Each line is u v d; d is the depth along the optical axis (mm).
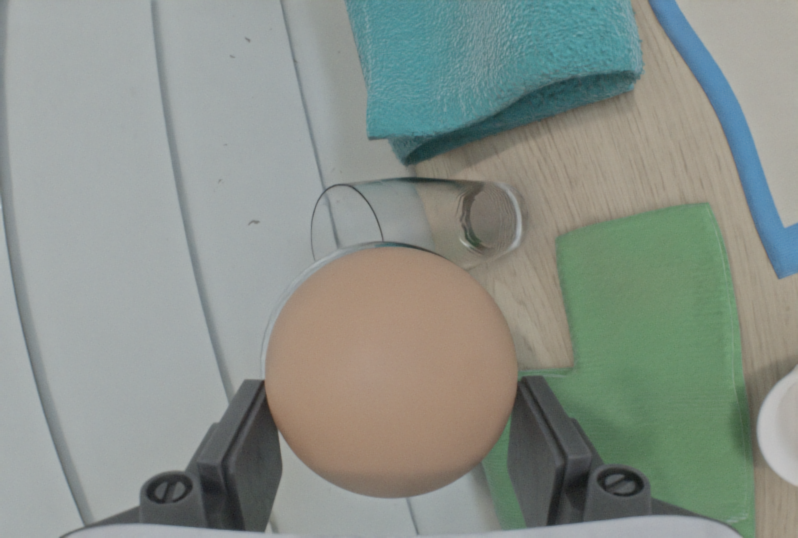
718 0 215
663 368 269
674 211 259
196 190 308
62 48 254
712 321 250
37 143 242
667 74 249
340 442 97
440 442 98
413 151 375
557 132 311
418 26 314
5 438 203
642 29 253
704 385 248
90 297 252
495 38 256
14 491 200
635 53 222
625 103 272
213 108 322
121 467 245
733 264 242
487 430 105
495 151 352
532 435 109
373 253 117
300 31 382
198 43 320
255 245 327
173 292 282
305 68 380
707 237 246
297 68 376
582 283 313
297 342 103
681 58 240
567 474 90
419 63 312
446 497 395
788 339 223
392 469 98
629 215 286
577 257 313
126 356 259
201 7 324
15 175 232
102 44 271
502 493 370
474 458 107
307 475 321
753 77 212
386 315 100
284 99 356
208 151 316
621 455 307
